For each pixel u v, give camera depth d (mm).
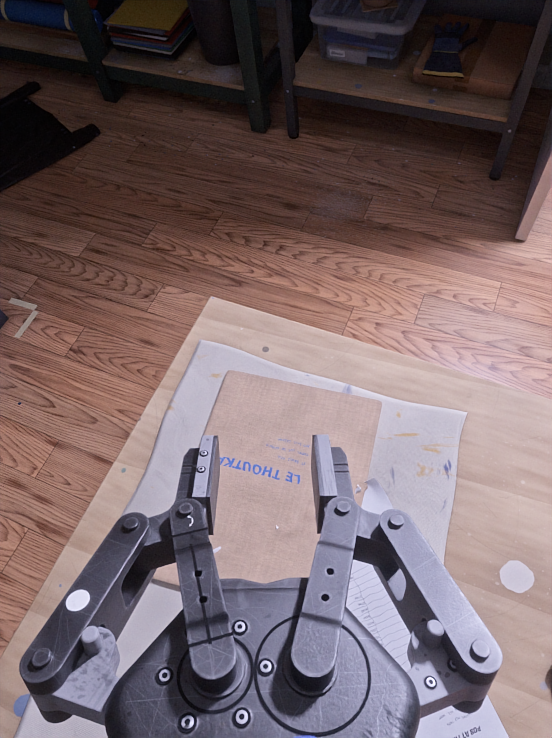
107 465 1595
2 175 2267
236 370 725
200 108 2403
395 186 2055
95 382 1742
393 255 1890
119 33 2247
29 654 144
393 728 131
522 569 573
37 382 1762
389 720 133
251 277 1899
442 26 2004
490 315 1732
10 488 1587
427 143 2157
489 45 1921
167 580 595
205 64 2223
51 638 148
